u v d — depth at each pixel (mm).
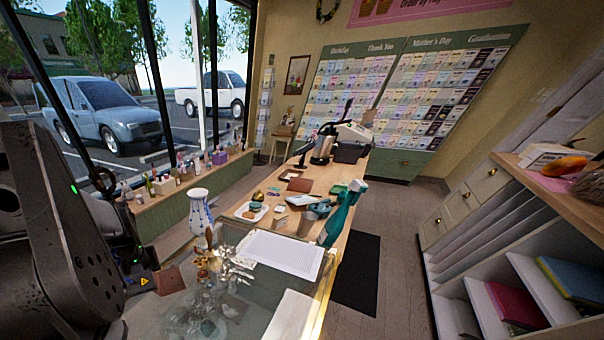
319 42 2973
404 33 2528
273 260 636
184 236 2398
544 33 2076
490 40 2231
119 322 138
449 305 1451
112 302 109
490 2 2119
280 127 3726
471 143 2820
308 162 1523
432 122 2712
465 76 2415
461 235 1541
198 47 3866
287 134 3735
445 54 2422
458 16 2265
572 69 1878
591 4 1878
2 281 72
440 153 3048
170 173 2592
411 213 2627
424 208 2714
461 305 1393
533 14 2044
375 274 1827
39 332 83
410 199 2922
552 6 1973
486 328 1059
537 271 1014
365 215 2626
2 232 110
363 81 2896
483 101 2542
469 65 2387
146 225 2171
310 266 610
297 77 3363
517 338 894
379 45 2664
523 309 1088
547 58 2151
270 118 4009
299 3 2831
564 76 1927
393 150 3054
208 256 583
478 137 2751
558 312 840
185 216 2727
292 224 880
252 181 3641
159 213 2266
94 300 89
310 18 2867
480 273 1276
